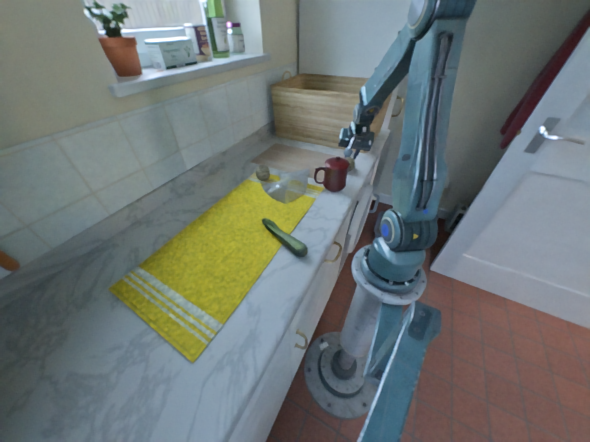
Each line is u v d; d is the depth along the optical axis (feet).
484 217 4.094
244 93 3.312
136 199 2.383
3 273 1.674
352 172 3.093
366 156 3.440
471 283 5.033
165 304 1.686
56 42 1.571
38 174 1.675
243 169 3.221
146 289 1.785
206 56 2.760
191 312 1.636
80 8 1.621
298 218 2.382
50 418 1.221
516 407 3.493
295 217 2.395
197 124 2.763
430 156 1.261
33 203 1.700
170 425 1.189
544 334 4.275
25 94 1.520
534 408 3.479
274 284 1.810
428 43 1.111
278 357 2.039
